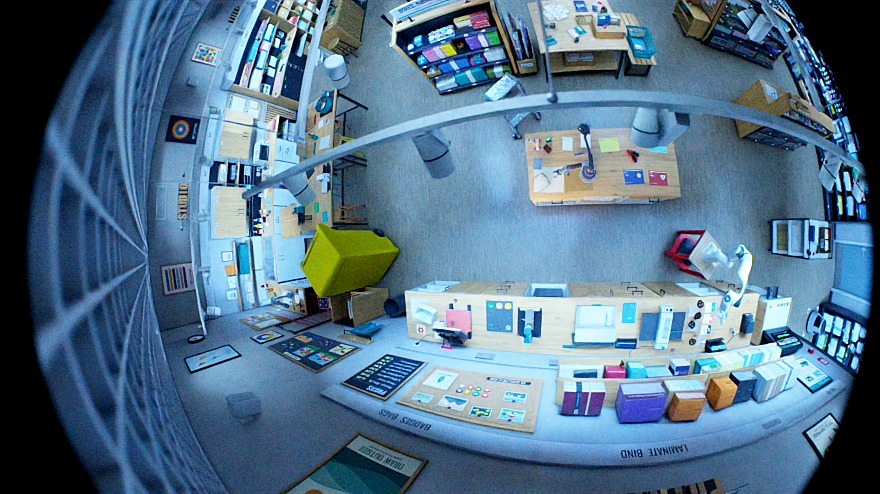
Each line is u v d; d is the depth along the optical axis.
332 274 3.101
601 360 1.761
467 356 2.569
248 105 3.835
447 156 0.896
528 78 3.004
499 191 3.390
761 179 1.616
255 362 2.208
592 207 2.902
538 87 2.969
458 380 2.089
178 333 2.514
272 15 3.262
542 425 1.418
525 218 3.283
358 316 3.615
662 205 2.489
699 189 2.208
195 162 2.106
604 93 0.469
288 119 4.428
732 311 1.516
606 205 2.821
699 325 1.720
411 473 1.072
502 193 3.376
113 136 0.075
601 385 1.426
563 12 1.983
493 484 0.982
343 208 4.342
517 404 1.670
